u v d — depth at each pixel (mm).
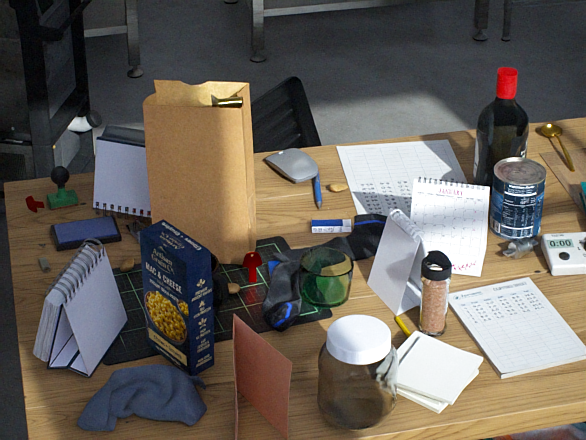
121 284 2219
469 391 1996
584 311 2156
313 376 2028
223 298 2094
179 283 1938
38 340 2014
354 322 1904
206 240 2245
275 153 2571
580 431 2809
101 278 2056
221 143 2153
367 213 2395
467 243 2224
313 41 5101
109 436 1917
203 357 2022
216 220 2224
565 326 2110
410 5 5375
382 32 5166
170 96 2219
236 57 4992
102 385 2010
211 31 5179
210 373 2034
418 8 5351
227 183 2187
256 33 4899
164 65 4942
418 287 2212
